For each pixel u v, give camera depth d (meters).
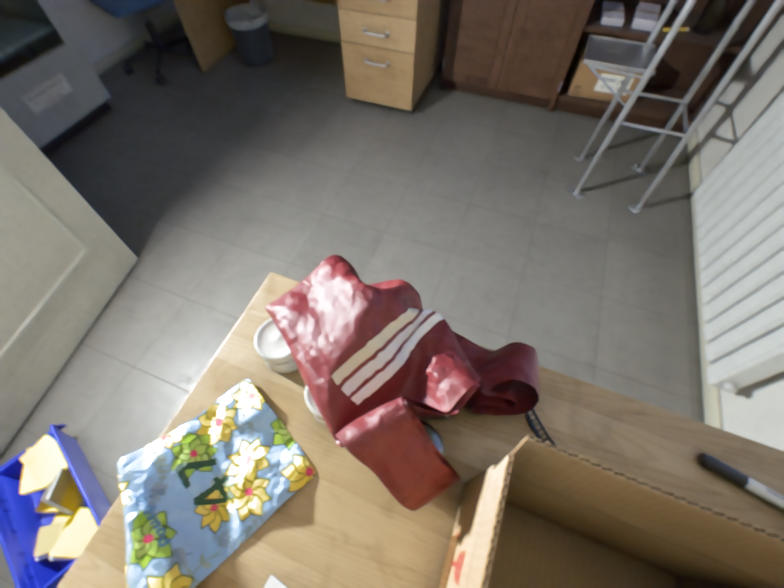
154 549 0.405
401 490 0.383
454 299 1.631
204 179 2.085
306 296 0.522
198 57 2.617
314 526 0.451
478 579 0.250
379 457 0.382
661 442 0.494
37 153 1.269
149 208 1.971
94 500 1.144
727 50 1.830
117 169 2.146
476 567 0.274
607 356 1.476
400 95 2.238
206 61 2.686
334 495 0.468
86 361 1.509
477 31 2.152
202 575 0.419
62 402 1.420
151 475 0.453
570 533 0.438
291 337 0.489
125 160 2.188
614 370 1.444
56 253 1.389
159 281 1.715
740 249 1.279
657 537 0.316
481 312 1.594
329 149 2.205
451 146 2.198
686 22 1.969
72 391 1.442
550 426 0.507
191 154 2.206
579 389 0.534
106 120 2.410
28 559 1.070
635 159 2.103
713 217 1.494
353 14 1.980
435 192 1.993
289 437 0.505
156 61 2.617
